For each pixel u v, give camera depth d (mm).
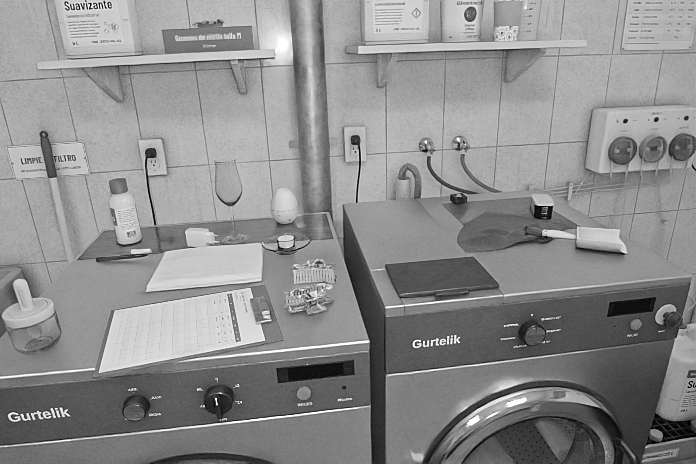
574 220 1379
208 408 836
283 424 903
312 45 1394
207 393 836
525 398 1064
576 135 1721
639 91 1693
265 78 1513
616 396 1146
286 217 1408
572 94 1664
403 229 1360
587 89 1665
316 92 1445
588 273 1065
